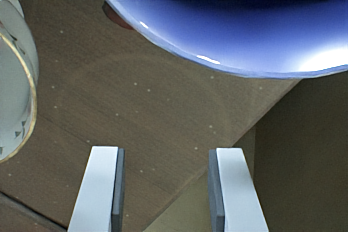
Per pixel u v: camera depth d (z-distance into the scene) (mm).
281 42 164
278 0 171
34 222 437
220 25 166
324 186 821
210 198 201
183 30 161
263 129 1039
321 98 942
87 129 394
